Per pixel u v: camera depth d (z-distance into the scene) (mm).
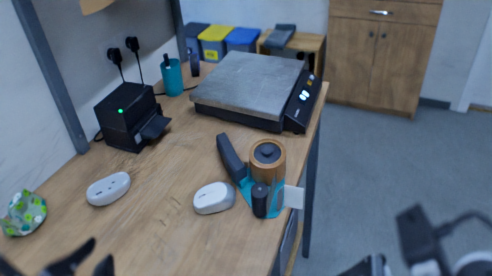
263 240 607
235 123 916
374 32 2111
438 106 2434
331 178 1933
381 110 2421
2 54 646
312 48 2338
